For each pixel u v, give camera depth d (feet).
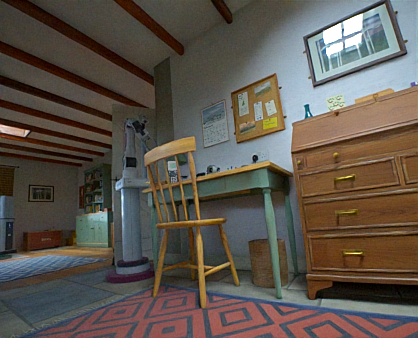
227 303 3.605
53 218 19.267
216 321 3.002
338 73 4.793
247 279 4.909
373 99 3.702
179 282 5.164
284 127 5.428
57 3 5.756
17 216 17.024
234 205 6.164
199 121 7.175
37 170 18.767
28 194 17.877
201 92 7.224
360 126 3.352
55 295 4.767
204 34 7.363
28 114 10.697
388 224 2.946
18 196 17.292
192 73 7.538
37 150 16.136
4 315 3.682
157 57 8.332
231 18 6.618
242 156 6.140
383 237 2.977
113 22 6.609
